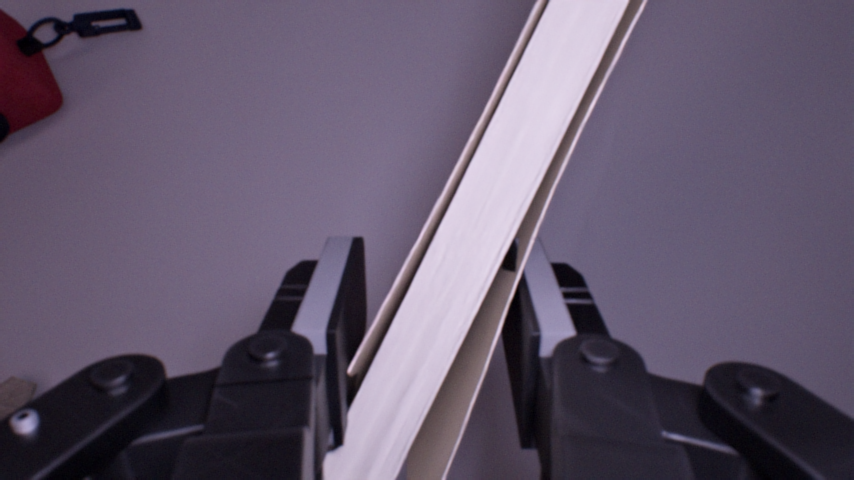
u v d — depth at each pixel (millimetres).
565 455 58
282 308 102
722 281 360
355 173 365
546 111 102
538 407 91
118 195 362
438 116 370
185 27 375
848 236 364
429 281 102
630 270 360
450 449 105
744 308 358
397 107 370
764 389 73
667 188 366
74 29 348
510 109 102
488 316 118
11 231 358
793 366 354
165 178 363
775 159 369
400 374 103
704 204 365
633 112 371
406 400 103
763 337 356
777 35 378
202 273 357
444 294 102
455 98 371
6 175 362
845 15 380
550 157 102
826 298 359
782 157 369
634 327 356
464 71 373
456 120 369
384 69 373
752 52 377
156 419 76
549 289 100
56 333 352
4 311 353
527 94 102
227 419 70
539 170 103
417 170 365
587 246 361
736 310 358
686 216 364
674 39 377
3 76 309
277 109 369
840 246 363
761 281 360
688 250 362
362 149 367
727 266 361
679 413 79
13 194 361
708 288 359
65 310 353
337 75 372
